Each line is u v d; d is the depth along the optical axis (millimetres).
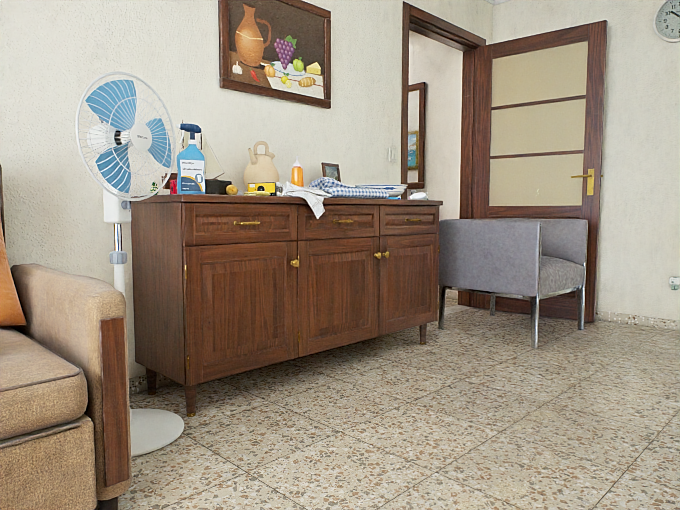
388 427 1860
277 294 2145
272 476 1516
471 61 4076
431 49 4563
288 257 2174
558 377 2420
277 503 1376
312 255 2280
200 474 1527
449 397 2160
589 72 3501
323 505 1367
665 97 3332
